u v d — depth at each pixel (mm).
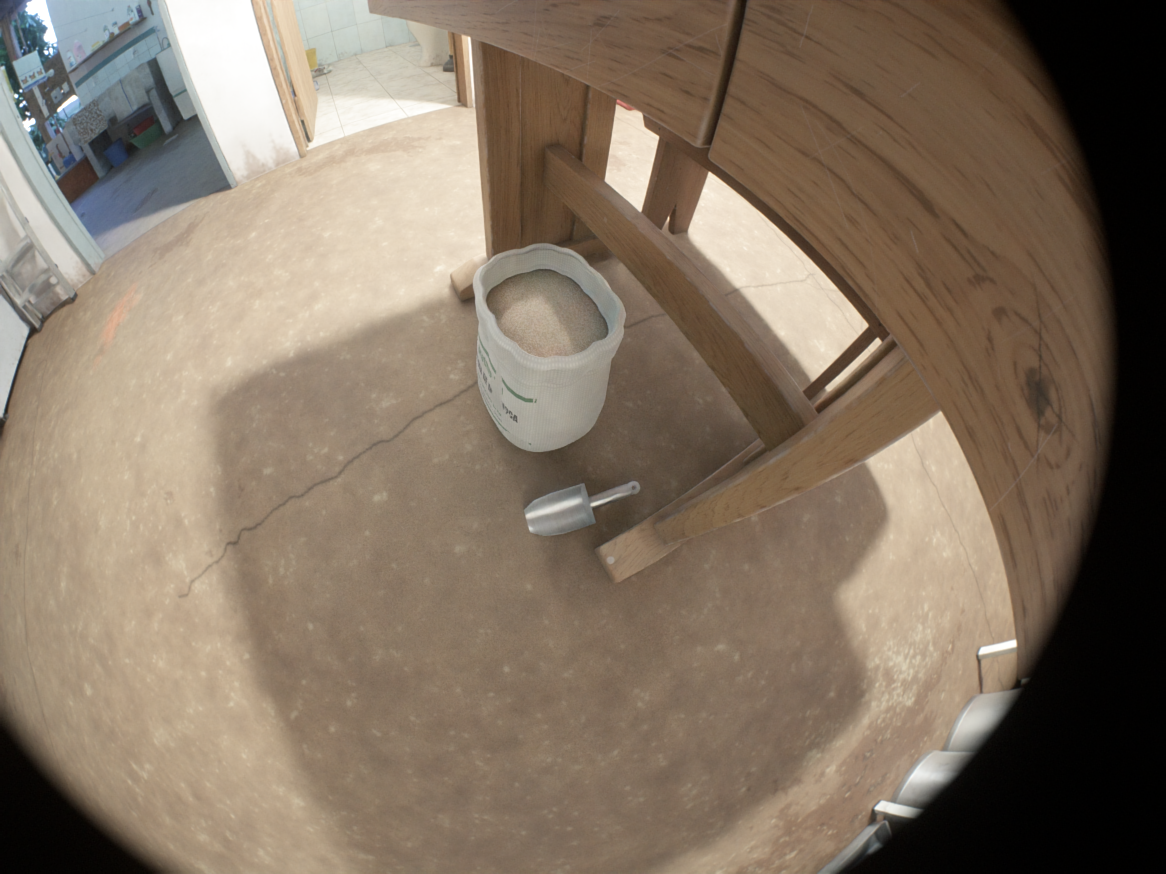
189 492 660
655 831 258
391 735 419
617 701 449
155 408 782
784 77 56
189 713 365
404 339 874
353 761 378
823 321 870
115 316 1005
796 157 66
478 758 398
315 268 1030
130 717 295
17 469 608
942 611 339
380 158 1384
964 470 533
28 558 438
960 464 549
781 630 471
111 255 1275
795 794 218
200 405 787
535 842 274
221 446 727
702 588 549
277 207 1248
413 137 1479
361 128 1601
